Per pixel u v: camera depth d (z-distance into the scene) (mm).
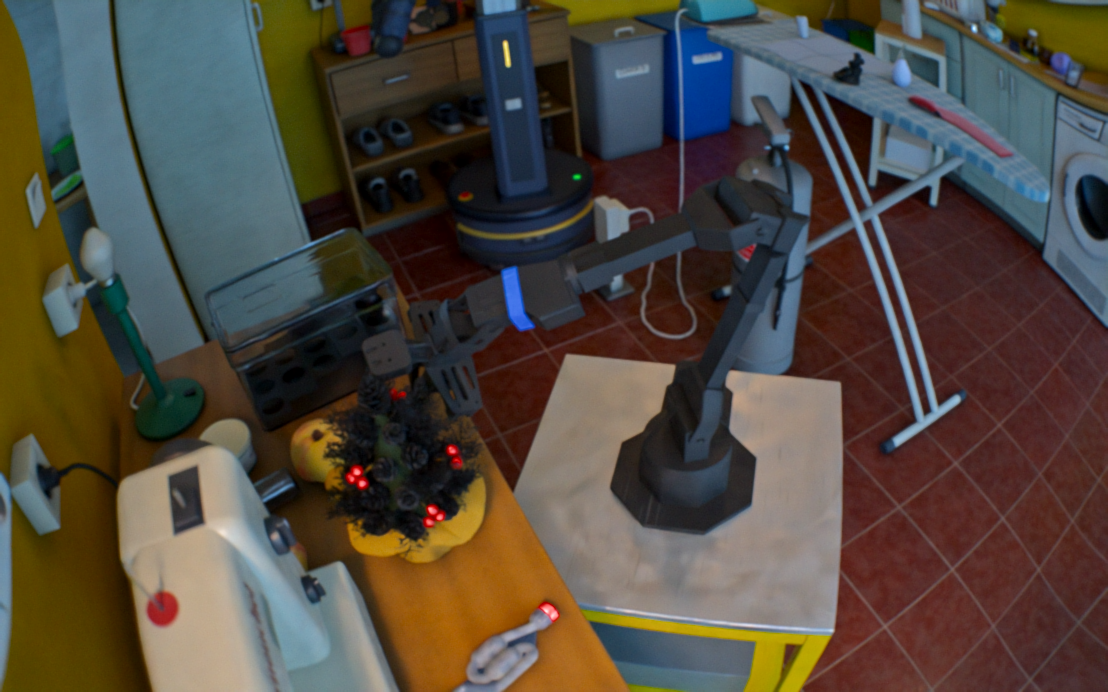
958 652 1221
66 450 805
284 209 2226
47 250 909
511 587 740
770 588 864
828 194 2784
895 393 1898
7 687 367
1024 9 2114
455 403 840
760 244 804
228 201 2120
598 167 3117
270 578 512
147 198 1934
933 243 2457
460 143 3174
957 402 1805
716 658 1142
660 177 2994
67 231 2532
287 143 2846
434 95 2985
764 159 1720
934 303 2182
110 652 650
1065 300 2101
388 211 2847
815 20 3533
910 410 1839
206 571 435
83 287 910
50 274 897
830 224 2605
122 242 1954
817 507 951
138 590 422
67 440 822
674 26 2920
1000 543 1422
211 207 2103
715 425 894
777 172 1663
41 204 874
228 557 454
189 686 361
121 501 491
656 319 2269
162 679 362
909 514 1576
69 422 855
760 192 765
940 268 2331
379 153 2703
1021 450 1634
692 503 968
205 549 451
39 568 548
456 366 867
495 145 2292
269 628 461
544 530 984
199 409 994
